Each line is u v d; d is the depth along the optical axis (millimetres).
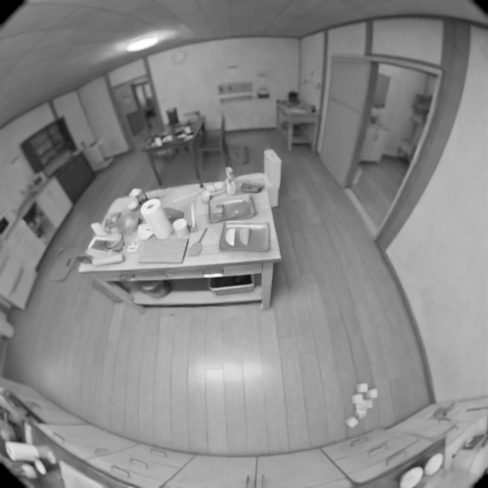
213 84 3543
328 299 1665
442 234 1044
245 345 1461
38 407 537
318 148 3459
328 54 1986
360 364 1248
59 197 2559
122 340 1472
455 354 764
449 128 733
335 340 1416
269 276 1185
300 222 2313
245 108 4098
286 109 3156
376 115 2825
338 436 886
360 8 676
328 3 764
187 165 3500
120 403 1075
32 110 1599
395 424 821
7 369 844
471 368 555
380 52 1043
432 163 1019
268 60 3137
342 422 960
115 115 3659
